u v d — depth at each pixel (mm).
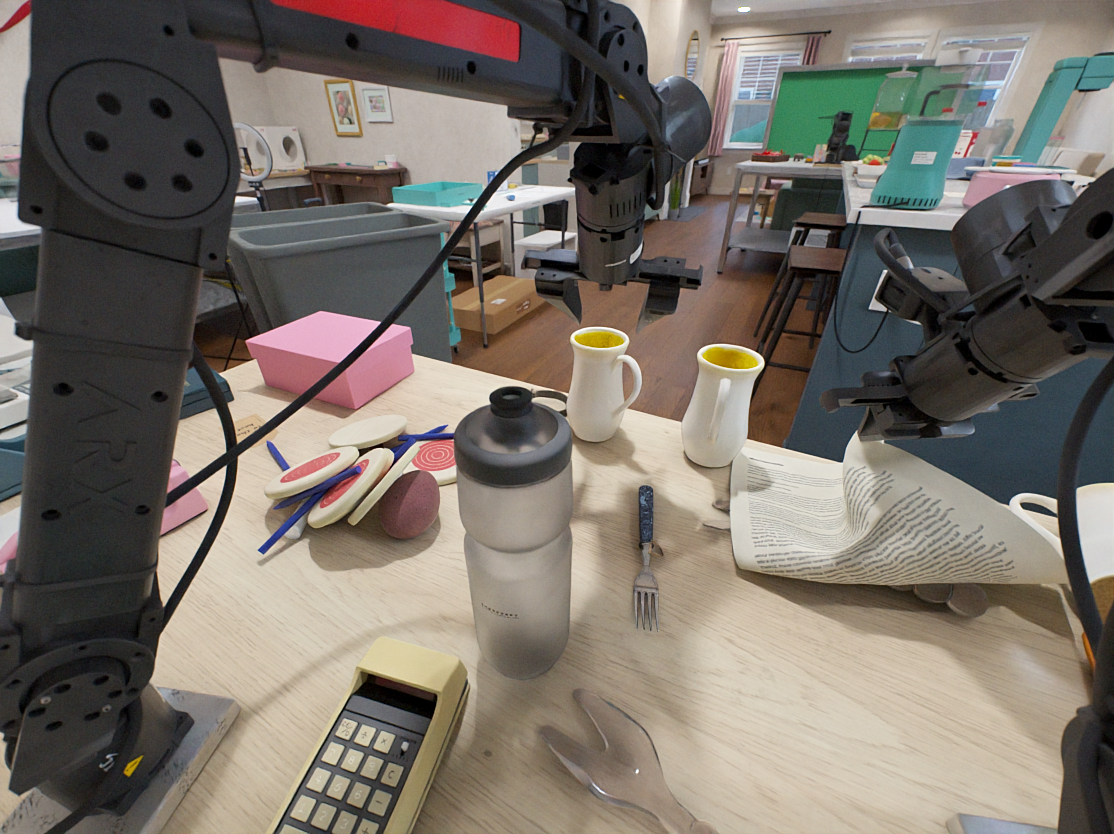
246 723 331
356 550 465
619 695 347
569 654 374
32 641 220
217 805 291
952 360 319
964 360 313
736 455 570
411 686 323
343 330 750
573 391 598
